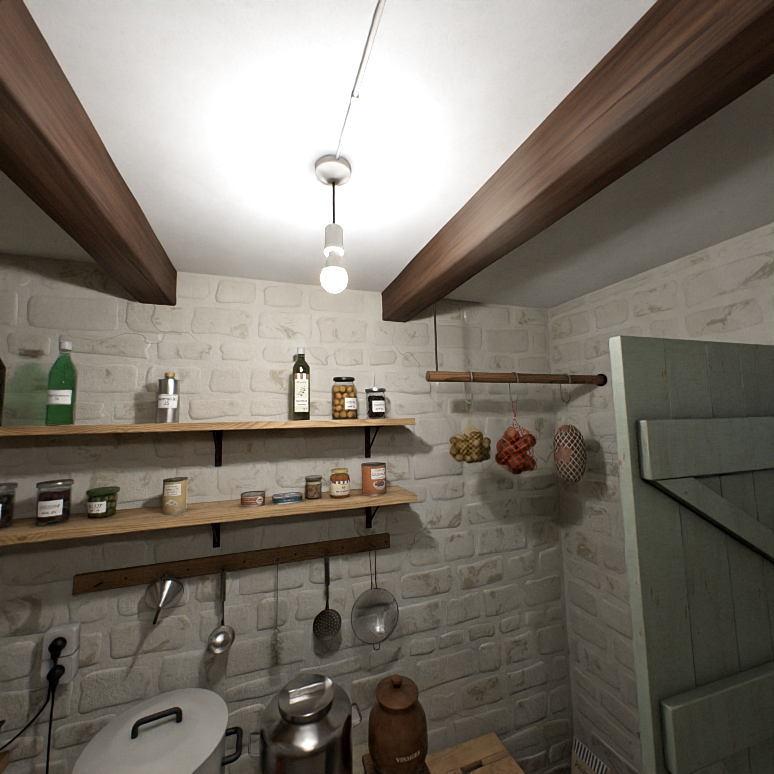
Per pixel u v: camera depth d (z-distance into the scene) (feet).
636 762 4.873
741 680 2.202
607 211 3.379
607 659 5.295
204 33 1.755
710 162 2.738
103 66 1.909
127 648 4.000
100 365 4.179
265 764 3.468
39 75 1.736
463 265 3.442
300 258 4.243
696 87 1.602
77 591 3.841
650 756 2.043
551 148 2.249
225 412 4.565
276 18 1.696
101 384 4.159
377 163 2.678
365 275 4.787
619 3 1.659
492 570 5.611
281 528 4.650
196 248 3.948
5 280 3.956
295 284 5.032
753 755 2.243
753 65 1.508
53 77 1.844
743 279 3.837
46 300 4.062
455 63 1.927
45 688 3.744
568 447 4.922
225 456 4.524
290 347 4.920
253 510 3.921
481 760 4.776
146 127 2.309
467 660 5.338
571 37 1.805
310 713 3.597
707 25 1.457
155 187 2.903
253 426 3.977
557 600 5.983
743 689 2.173
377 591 4.990
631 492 2.165
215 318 4.631
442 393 5.636
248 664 4.386
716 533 2.332
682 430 2.228
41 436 3.944
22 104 1.639
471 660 5.360
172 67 1.921
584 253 4.258
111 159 2.564
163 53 1.847
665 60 1.609
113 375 4.205
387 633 4.724
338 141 2.457
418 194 3.062
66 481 3.602
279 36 1.776
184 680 4.148
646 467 2.143
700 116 1.764
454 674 5.248
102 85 2.016
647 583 2.123
